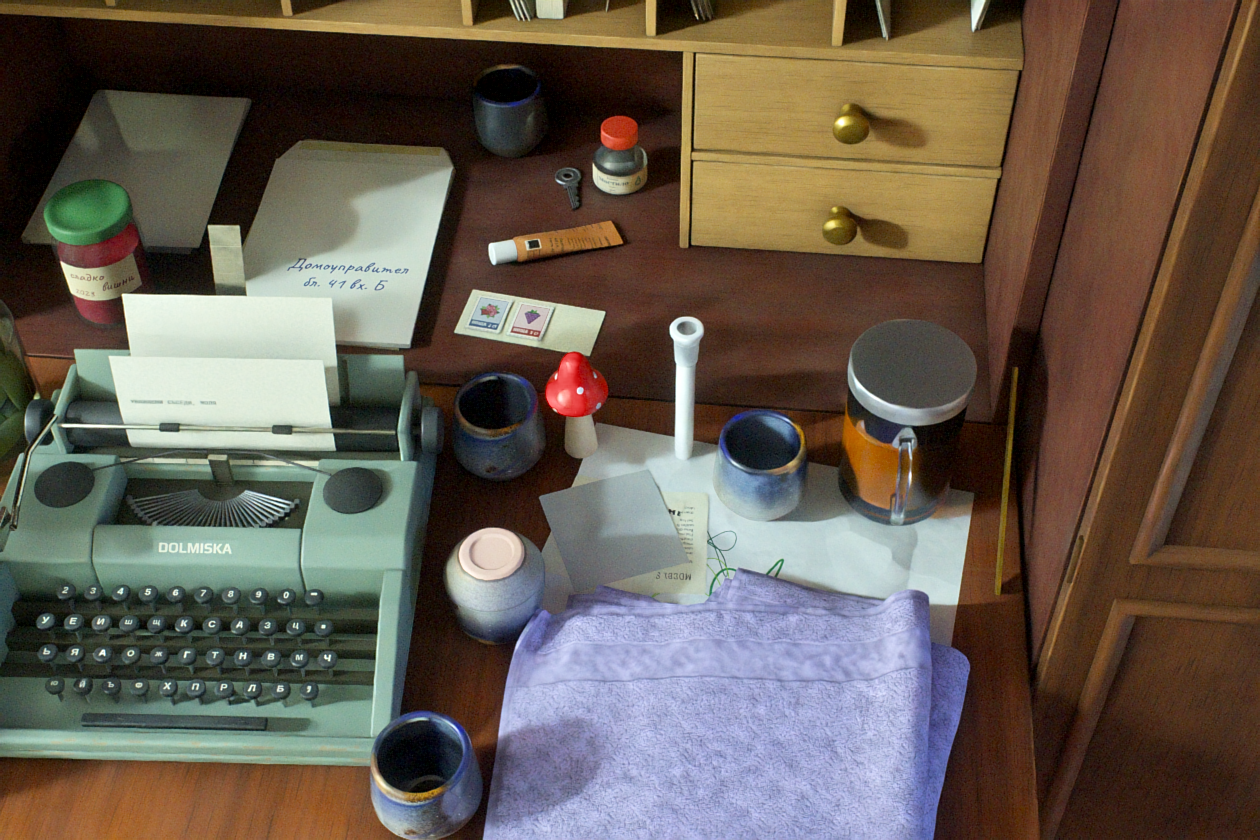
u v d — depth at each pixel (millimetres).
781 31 1310
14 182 1509
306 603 1183
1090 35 1053
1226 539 1022
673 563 1230
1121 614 1077
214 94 1612
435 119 1584
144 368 1163
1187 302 883
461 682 1164
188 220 1476
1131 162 968
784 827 1052
